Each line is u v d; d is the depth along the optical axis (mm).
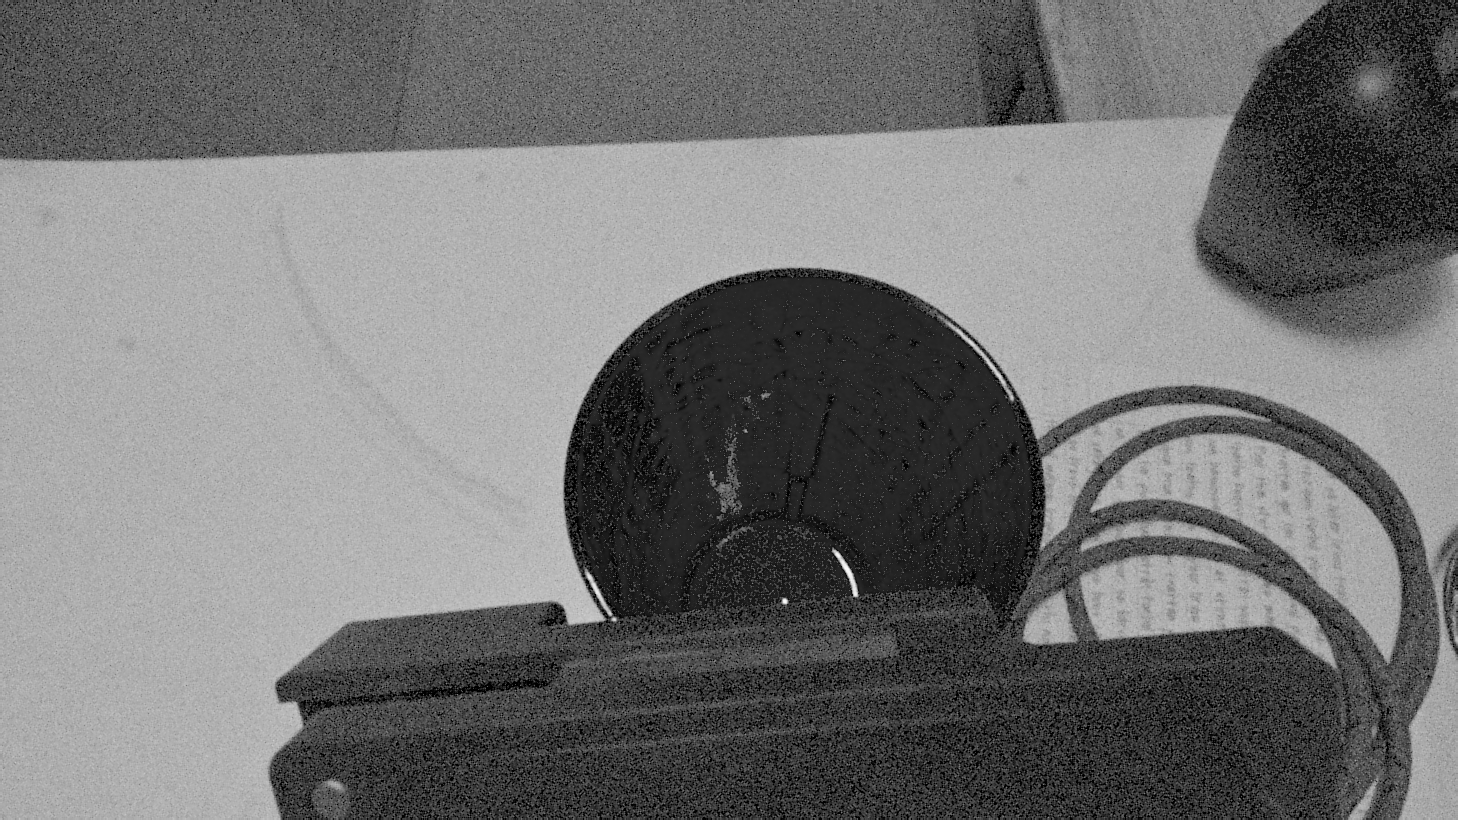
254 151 1202
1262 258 271
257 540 263
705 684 88
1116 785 71
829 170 311
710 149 314
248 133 1212
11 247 297
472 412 278
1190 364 285
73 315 289
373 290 293
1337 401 280
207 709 246
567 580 259
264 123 1218
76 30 1267
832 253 299
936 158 313
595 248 299
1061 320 291
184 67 1250
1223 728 82
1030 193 308
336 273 295
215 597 257
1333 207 234
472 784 82
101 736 244
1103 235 302
